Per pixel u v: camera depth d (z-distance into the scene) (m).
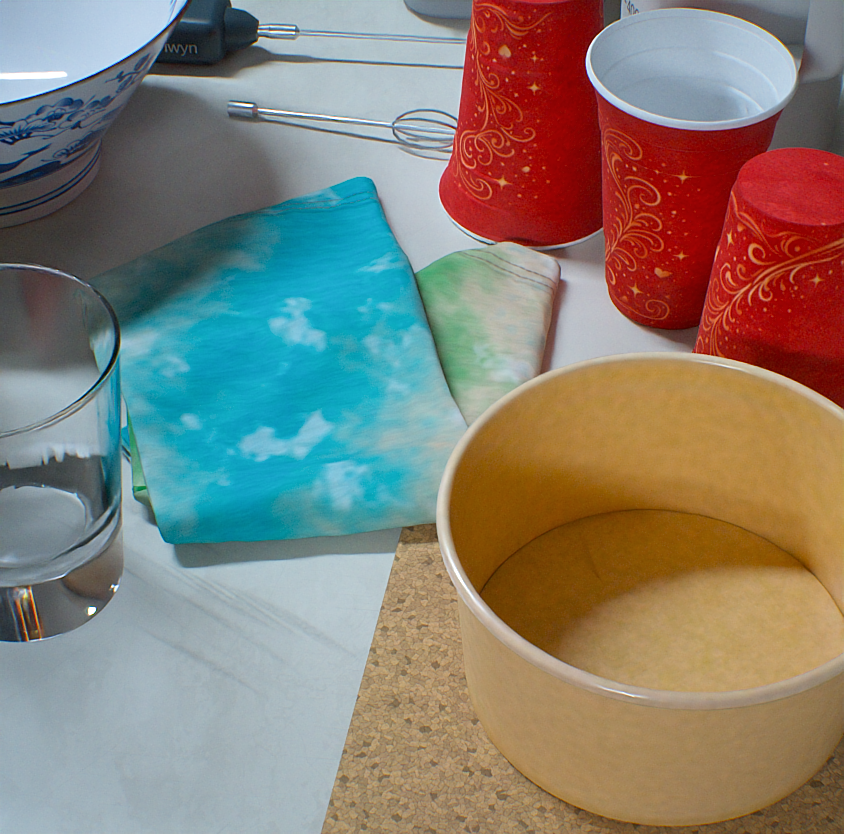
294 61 0.929
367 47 0.938
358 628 0.671
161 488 0.699
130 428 0.726
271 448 0.721
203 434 0.723
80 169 0.841
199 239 0.803
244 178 0.860
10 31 0.887
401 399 0.741
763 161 0.681
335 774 0.626
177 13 0.799
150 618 0.674
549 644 0.651
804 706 0.574
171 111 0.898
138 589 0.683
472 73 0.795
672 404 0.669
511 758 0.622
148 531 0.704
